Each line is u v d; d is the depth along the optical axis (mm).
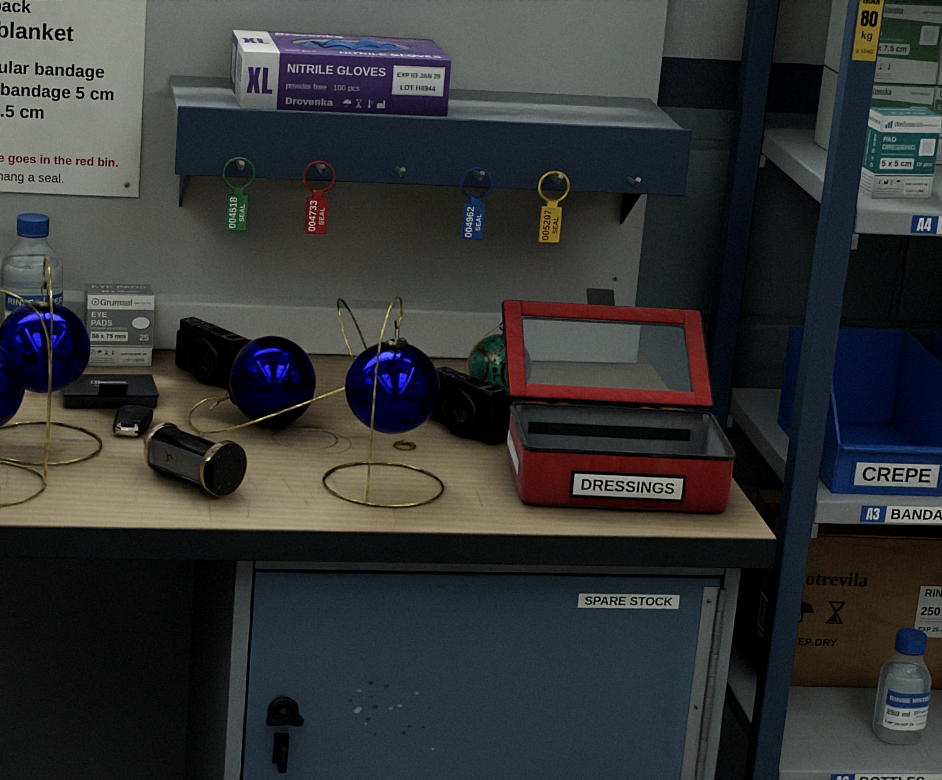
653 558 2497
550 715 2590
